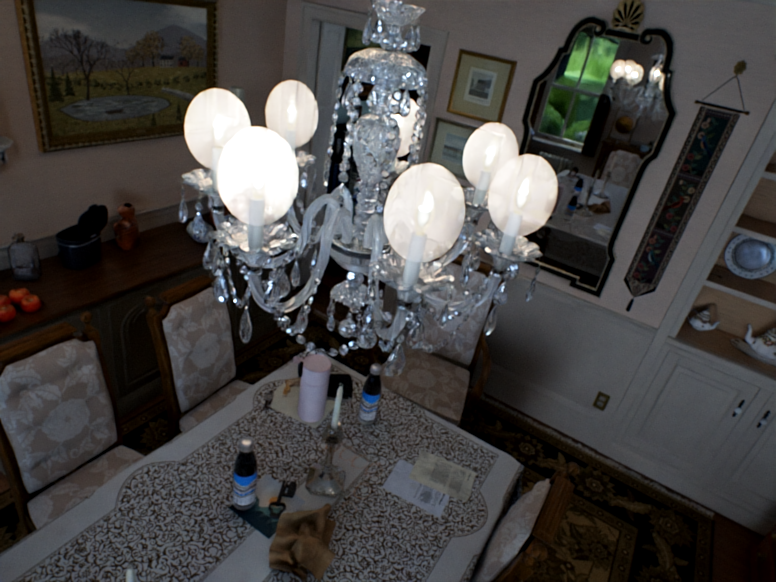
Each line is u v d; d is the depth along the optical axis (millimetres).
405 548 1530
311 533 1457
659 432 2910
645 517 2741
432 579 1461
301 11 3190
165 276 2606
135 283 2483
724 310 2824
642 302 2727
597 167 2598
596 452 3124
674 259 2575
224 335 2273
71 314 2274
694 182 2407
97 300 2324
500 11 2610
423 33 2842
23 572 1297
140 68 2590
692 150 2368
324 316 3901
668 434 2886
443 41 2792
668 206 2498
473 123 2880
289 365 2167
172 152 2959
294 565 1417
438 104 2950
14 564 1308
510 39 2630
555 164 2701
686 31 2243
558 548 2487
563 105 2579
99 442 1897
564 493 1474
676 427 2849
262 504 1574
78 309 2261
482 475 1824
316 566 1397
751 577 2532
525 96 2686
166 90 2759
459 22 2734
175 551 1407
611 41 2373
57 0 2170
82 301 2288
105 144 2561
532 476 2859
